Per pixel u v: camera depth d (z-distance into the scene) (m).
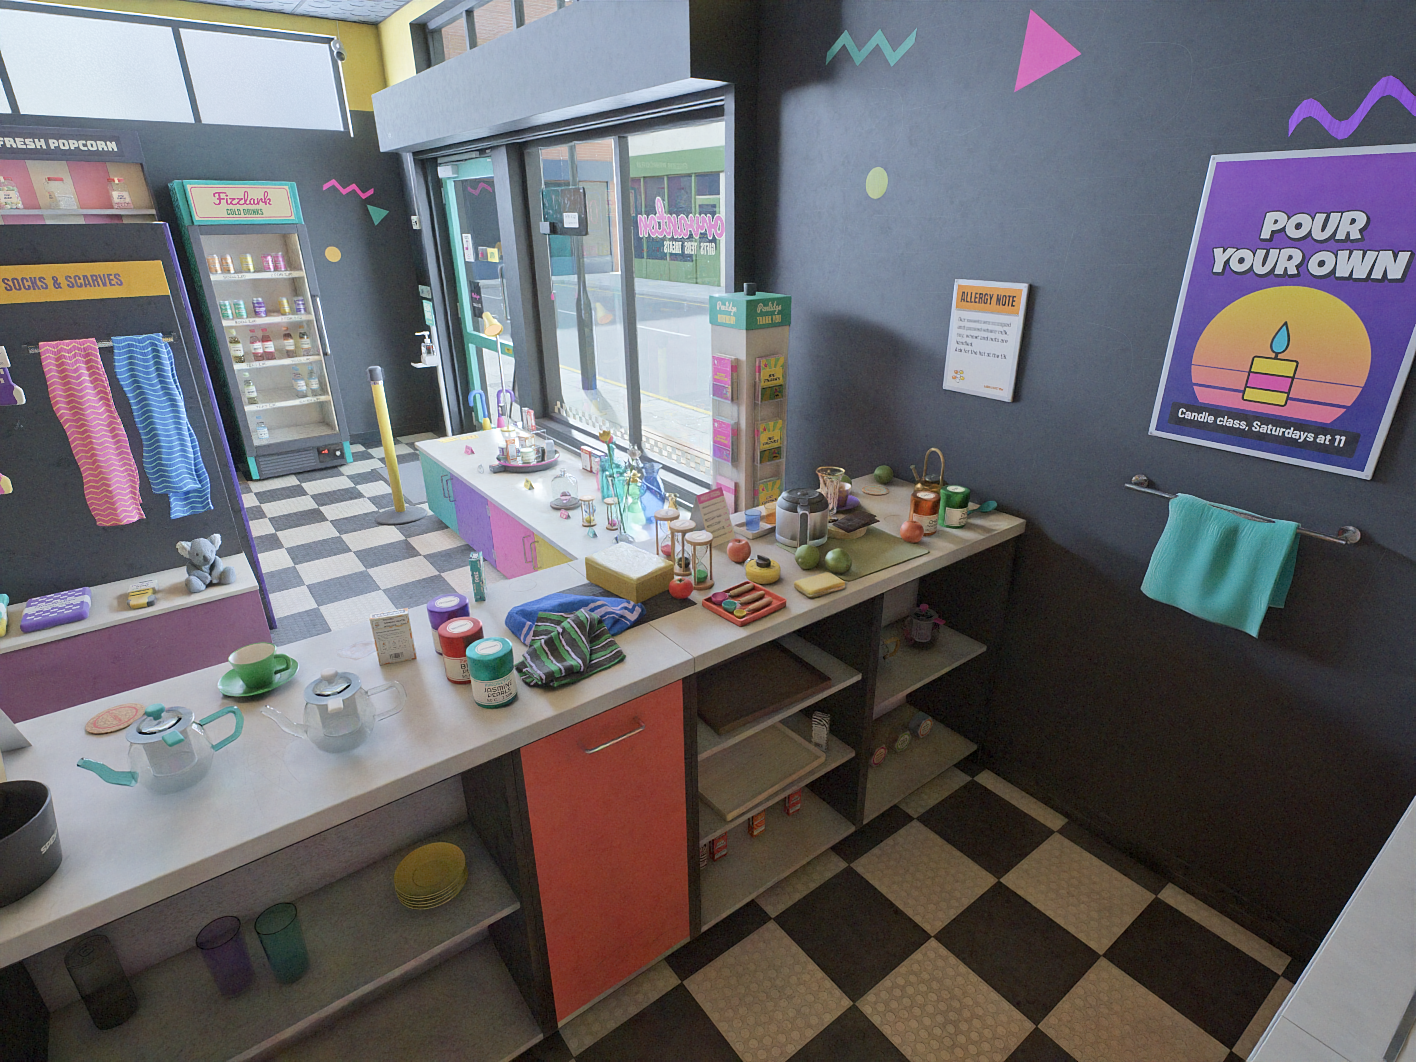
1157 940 1.967
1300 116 1.510
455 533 4.527
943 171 2.167
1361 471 1.560
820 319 2.694
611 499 3.244
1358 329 1.508
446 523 4.481
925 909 2.060
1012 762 2.480
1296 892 1.878
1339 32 1.435
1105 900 2.083
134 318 2.797
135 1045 1.265
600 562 1.820
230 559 3.205
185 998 1.340
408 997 1.737
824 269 2.621
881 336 2.493
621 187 3.664
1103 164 1.823
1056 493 2.131
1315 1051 0.816
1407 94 1.383
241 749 1.293
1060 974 1.882
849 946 1.958
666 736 1.606
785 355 2.699
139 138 4.929
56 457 2.785
